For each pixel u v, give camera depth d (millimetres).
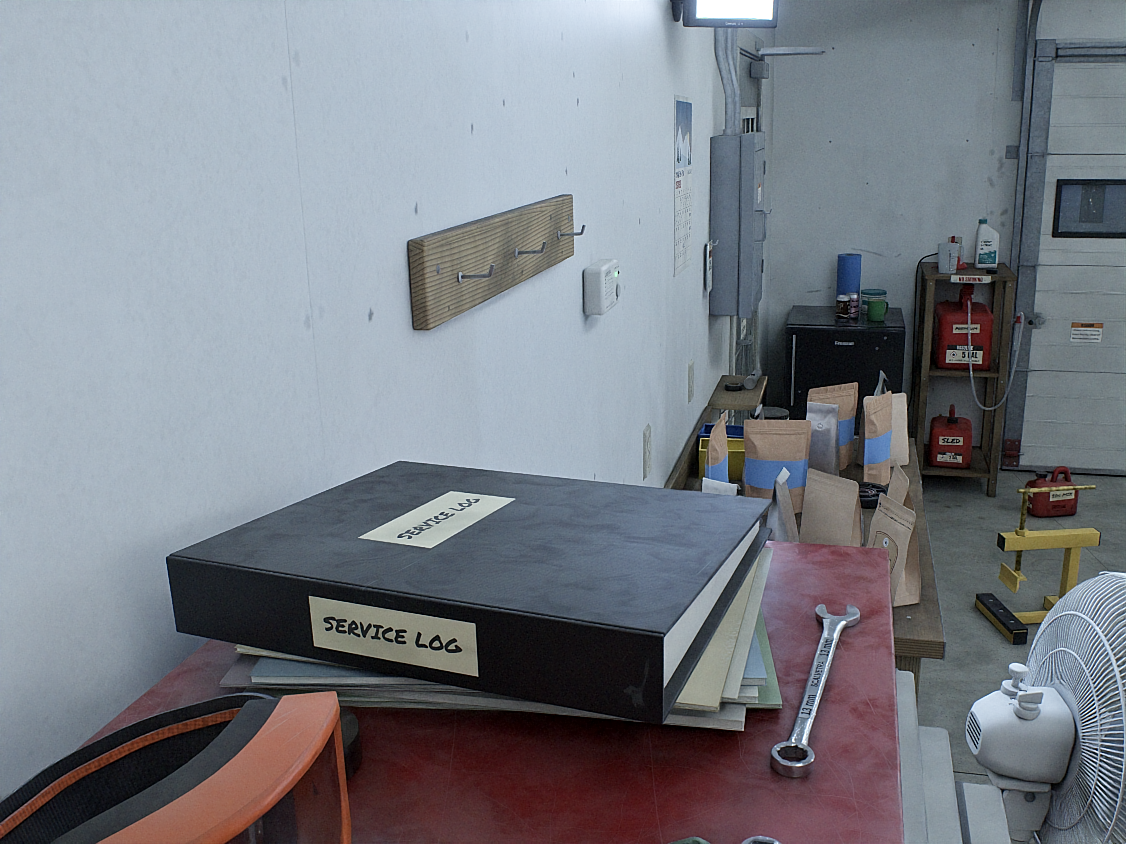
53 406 587
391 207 1010
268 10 781
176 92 680
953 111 5186
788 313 5669
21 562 569
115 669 649
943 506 5098
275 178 804
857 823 486
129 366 650
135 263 650
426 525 672
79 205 599
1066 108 5006
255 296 786
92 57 602
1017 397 5434
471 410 1253
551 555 617
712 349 3419
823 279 5573
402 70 1017
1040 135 5067
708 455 2505
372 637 567
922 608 2077
